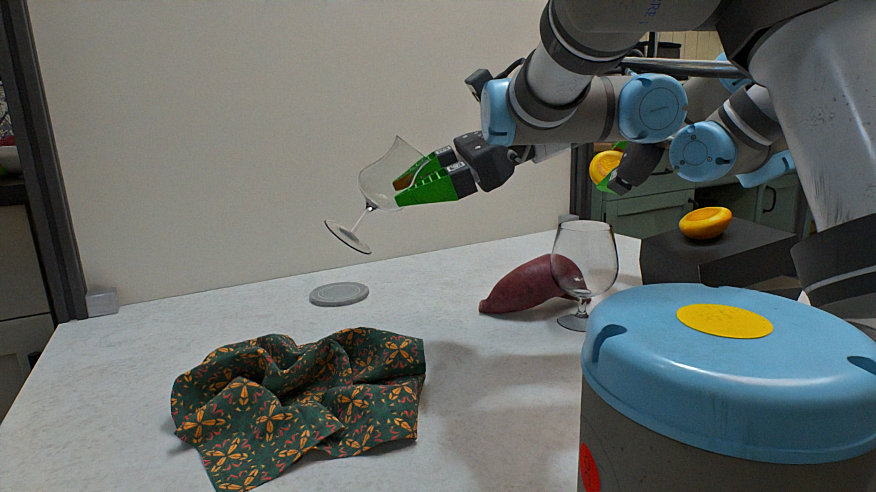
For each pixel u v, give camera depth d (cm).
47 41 69.3
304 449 41.1
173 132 79.4
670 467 13.6
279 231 90.9
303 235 93.2
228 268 87.7
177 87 78.4
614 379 14.9
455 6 99.3
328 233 95.6
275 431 43.3
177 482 39.6
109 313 76.6
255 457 42.0
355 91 92.7
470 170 48.8
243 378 46.7
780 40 23.5
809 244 21.2
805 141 22.7
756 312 16.6
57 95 71.1
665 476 13.8
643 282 81.6
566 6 27.2
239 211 86.8
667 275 73.5
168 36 76.4
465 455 41.8
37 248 84.3
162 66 76.8
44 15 68.6
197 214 83.5
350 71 91.5
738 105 47.2
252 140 85.5
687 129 50.1
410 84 97.8
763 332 15.0
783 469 12.3
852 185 20.5
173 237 82.4
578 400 49.3
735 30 24.2
